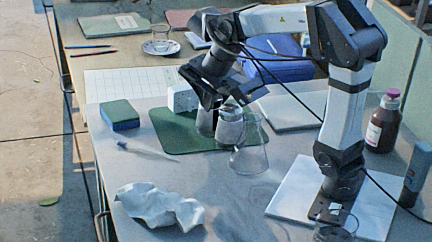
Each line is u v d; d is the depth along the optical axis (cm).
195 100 157.5
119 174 138.2
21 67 334.8
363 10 111.8
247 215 128.6
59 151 275.7
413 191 128.2
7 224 237.8
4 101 307.3
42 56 345.2
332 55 111.0
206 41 133.3
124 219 126.6
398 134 153.7
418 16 349.5
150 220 123.0
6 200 248.8
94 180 260.3
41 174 262.5
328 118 121.7
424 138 150.0
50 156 272.7
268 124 155.7
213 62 135.5
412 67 149.9
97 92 182.4
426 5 345.2
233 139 143.4
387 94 138.7
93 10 229.3
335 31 108.1
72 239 232.4
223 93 146.2
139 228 124.6
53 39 362.2
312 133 153.0
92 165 268.4
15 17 384.3
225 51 120.7
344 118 119.0
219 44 132.0
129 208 127.2
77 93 182.7
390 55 158.3
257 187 135.9
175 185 135.7
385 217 127.9
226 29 126.8
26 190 254.0
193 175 138.6
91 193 253.6
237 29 125.6
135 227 124.8
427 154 121.7
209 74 138.2
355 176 128.3
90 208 246.8
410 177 127.7
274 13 118.4
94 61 198.4
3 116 296.7
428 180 139.4
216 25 130.6
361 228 125.1
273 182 137.4
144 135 150.4
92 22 218.1
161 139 148.7
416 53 147.4
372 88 169.5
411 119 154.0
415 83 149.8
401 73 154.8
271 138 150.8
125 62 198.4
